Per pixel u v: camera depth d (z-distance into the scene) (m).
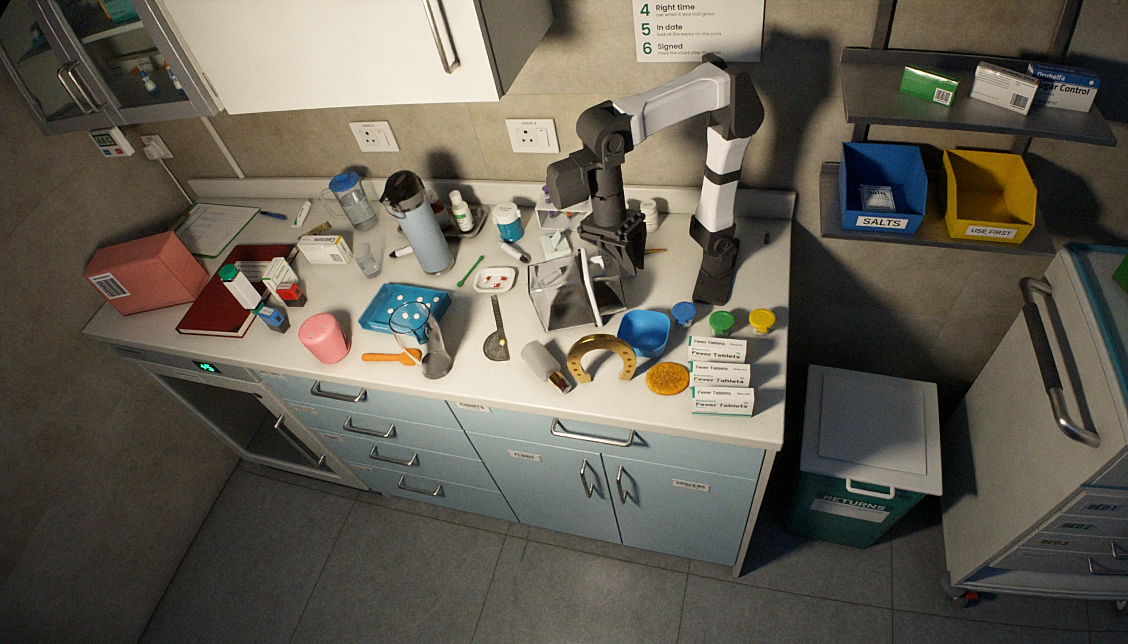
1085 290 0.959
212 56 0.950
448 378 1.148
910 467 1.262
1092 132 0.774
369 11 0.819
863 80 0.935
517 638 1.643
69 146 1.427
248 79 0.975
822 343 1.617
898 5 0.894
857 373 1.445
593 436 1.156
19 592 1.348
